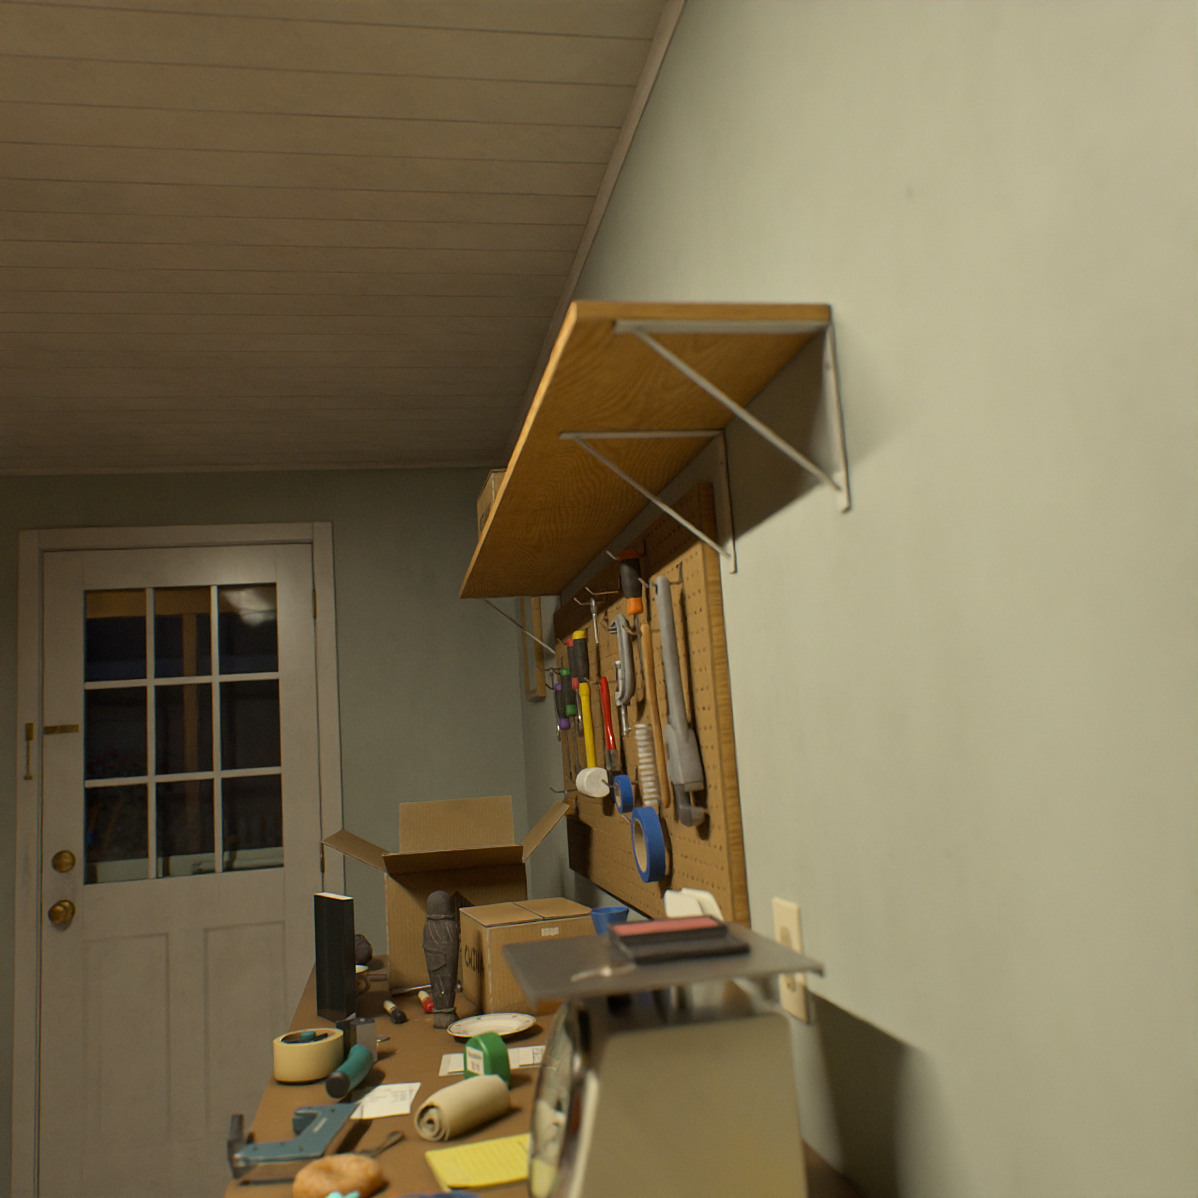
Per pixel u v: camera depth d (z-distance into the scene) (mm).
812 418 1119
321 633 3583
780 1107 946
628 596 1722
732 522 1387
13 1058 3245
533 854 3521
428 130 1784
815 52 1076
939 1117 917
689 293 1533
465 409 3213
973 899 847
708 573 1440
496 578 2448
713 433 1405
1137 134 634
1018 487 764
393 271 2283
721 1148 932
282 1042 1590
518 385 3038
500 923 1877
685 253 1545
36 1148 3236
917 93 882
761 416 1267
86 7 1457
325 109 1709
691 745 1478
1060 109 703
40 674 3431
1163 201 616
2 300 2299
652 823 1663
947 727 875
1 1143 3222
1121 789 671
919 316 892
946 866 886
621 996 1029
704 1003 1012
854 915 1068
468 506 3751
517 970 1013
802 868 1199
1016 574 771
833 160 1044
